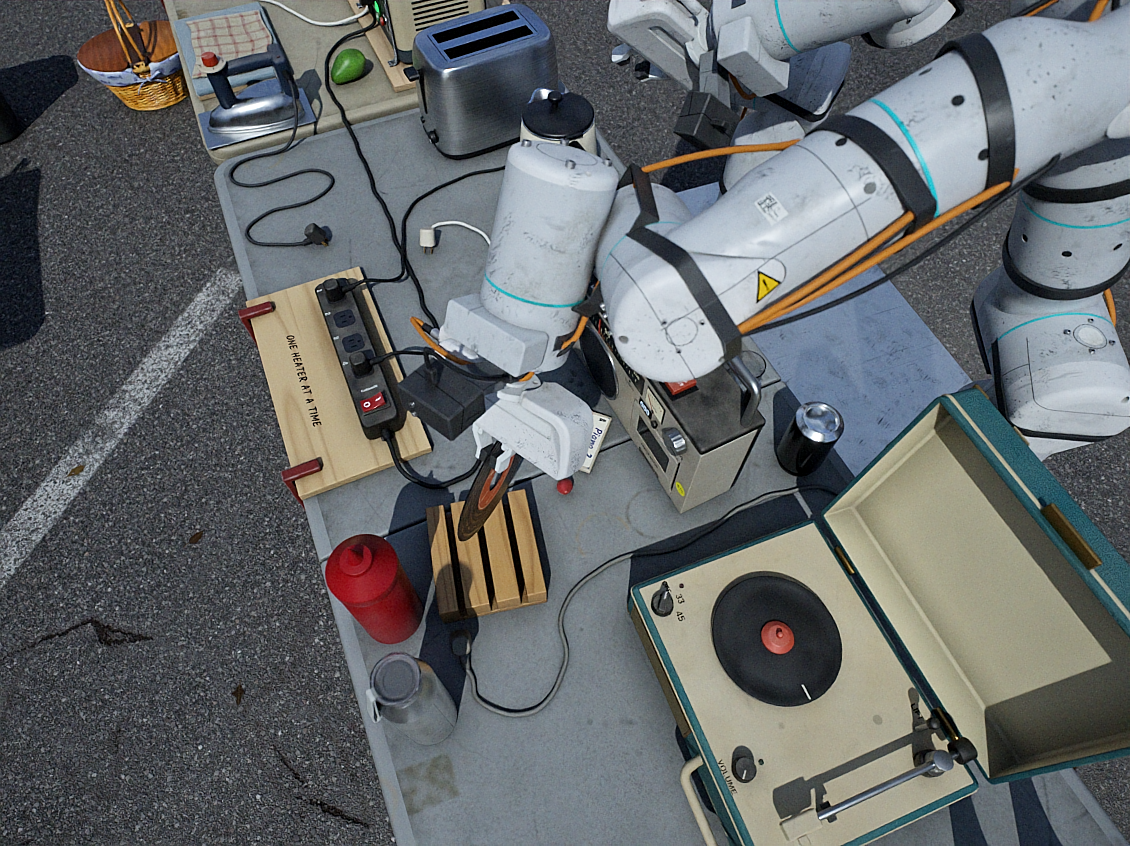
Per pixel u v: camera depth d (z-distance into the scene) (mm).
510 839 808
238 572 1744
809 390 1216
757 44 730
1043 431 768
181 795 1491
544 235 596
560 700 885
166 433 1954
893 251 497
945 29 2934
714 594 859
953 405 695
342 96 1535
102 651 1648
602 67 2825
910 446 793
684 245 518
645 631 858
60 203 2441
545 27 1328
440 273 1263
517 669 905
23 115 2695
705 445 857
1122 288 2193
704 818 762
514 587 914
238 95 1441
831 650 811
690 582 867
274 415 1982
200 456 1915
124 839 1451
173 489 1864
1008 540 717
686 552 985
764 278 506
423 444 1062
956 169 473
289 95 1449
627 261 540
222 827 1459
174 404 2004
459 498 1031
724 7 737
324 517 1018
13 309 2193
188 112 2698
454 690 892
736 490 1034
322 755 1527
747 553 886
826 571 873
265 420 1973
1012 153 464
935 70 482
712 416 878
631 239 562
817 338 1274
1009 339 788
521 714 871
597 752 854
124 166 2539
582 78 2788
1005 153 465
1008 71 456
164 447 1931
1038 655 713
